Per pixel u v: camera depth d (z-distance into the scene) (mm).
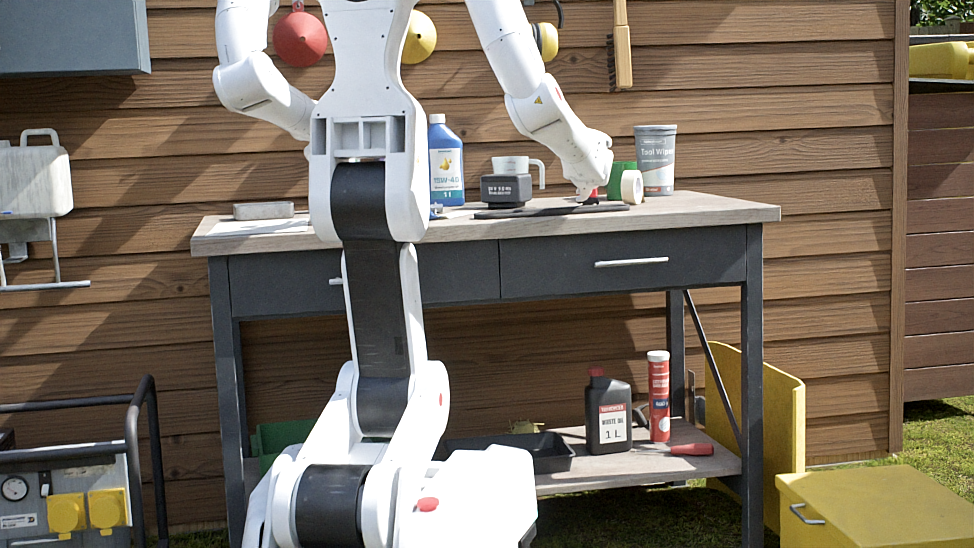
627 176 2743
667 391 2954
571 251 2546
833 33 3207
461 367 3134
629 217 2531
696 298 3238
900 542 2093
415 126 2163
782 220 3263
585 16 3058
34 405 2704
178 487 3017
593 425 2873
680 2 3112
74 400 2724
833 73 3226
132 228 2897
